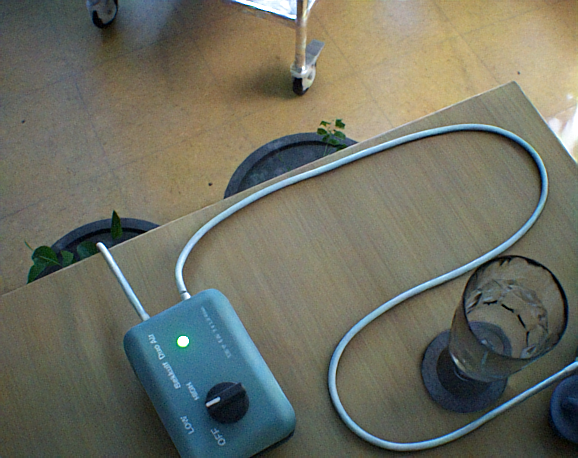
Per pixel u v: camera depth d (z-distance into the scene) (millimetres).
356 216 639
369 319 591
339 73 1714
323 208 642
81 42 1759
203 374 508
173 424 493
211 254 622
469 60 1740
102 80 1703
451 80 1710
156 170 1590
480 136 679
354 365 579
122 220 1226
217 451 484
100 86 1694
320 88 1693
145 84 1696
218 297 536
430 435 553
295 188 651
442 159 667
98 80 1703
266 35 1766
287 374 575
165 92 1685
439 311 600
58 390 566
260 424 492
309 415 560
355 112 1663
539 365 578
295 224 635
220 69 1717
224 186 1573
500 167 664
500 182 656
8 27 1788
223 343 518
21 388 565
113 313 597
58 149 1614
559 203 647
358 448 549
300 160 1291
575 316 597
